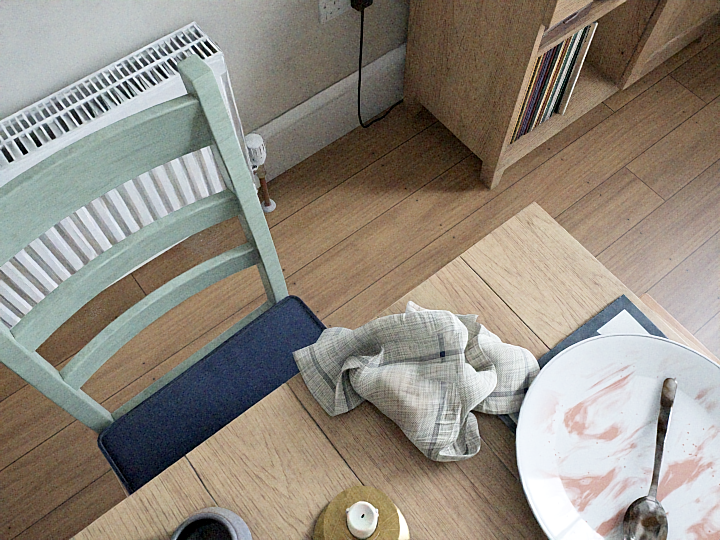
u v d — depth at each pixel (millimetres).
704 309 1580
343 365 684
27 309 1320
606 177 1757
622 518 637
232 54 1356
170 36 1169
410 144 1808
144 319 919
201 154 1319
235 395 976
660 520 626
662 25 1604
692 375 694
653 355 702
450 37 1483
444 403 650
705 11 1761
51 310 777
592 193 1734
